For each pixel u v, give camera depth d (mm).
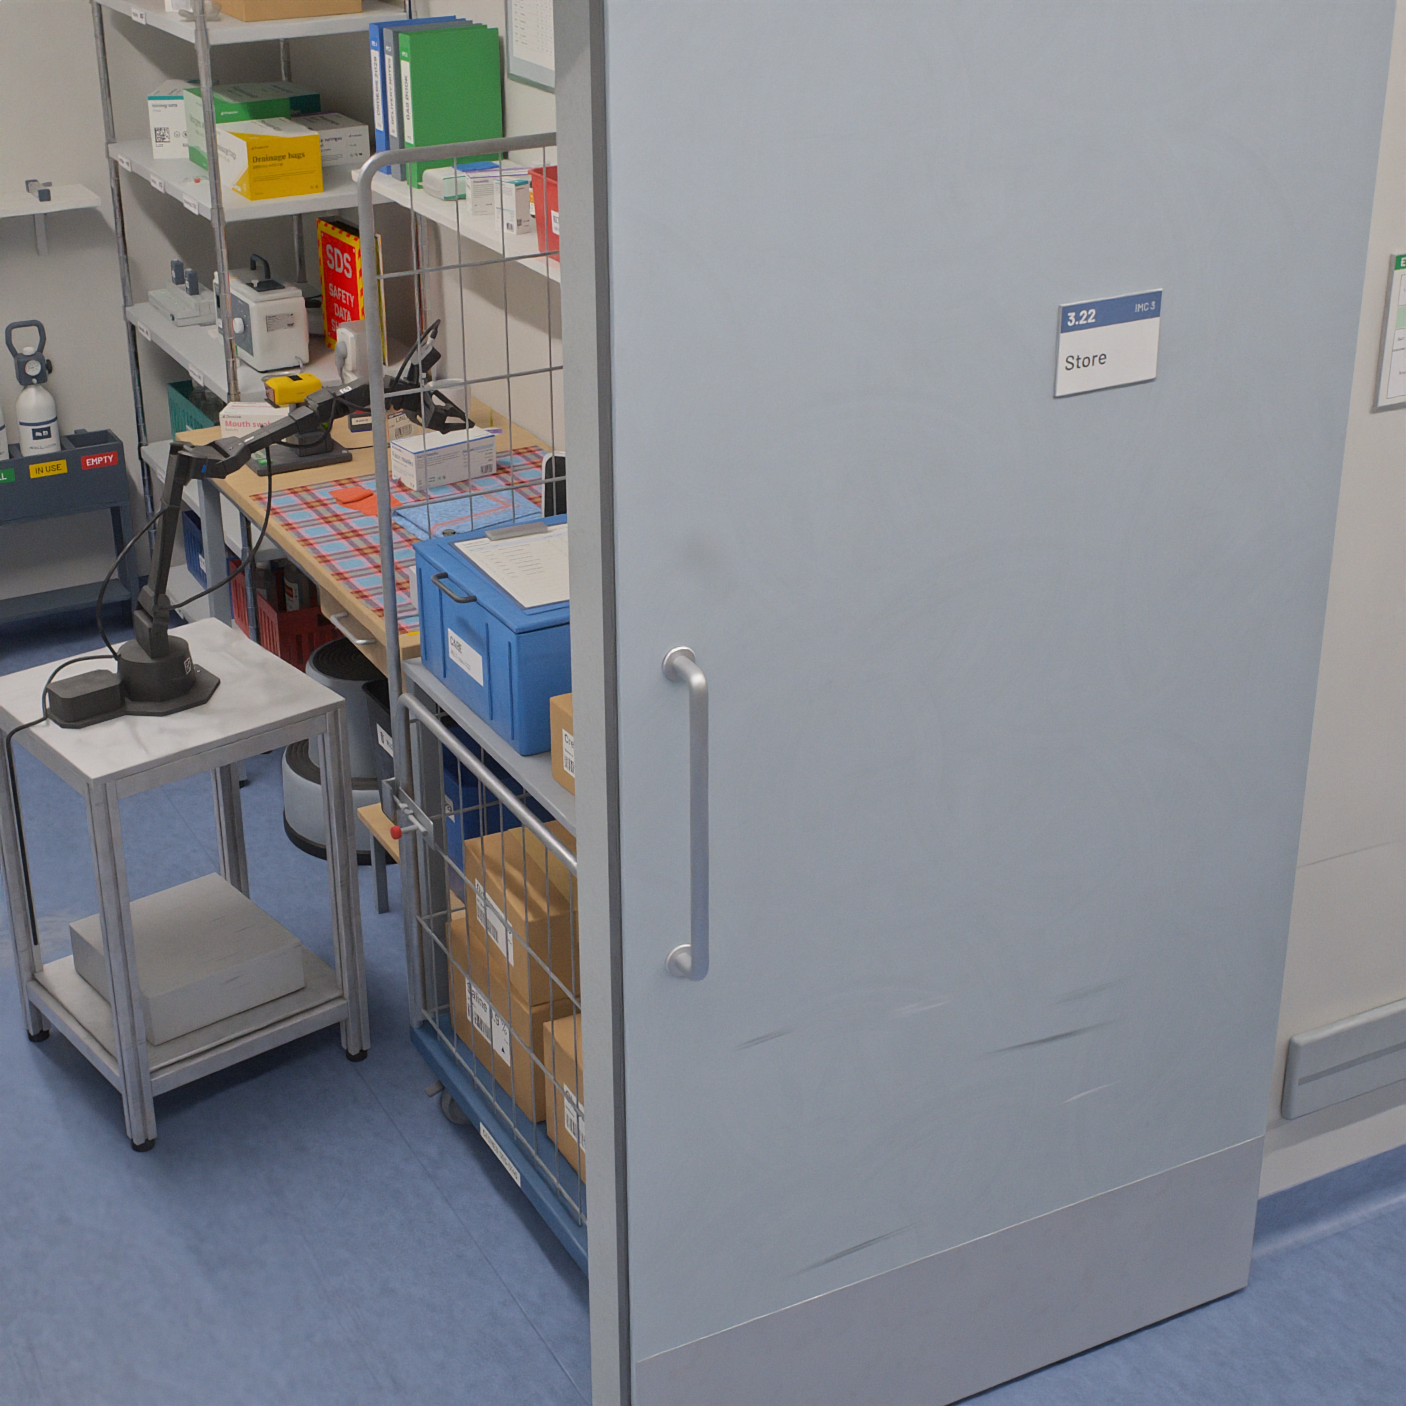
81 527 6036
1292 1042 3427
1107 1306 3341
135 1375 3371
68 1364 3397
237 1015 4011
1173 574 2881
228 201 4898
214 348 5346
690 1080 2813
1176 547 2867
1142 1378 3314
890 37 2417
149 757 3656
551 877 3649
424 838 3649
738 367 2477
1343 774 3281
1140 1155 3255
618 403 2425
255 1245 3647
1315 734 3224
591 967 2943
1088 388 2705
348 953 4030
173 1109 4004
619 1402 3167
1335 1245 3583
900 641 2717
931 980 2941
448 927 3661
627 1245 2875
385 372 5136
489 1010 3554
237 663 4002
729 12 2321
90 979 4108
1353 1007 3482
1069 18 2512
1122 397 2740
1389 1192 3682
